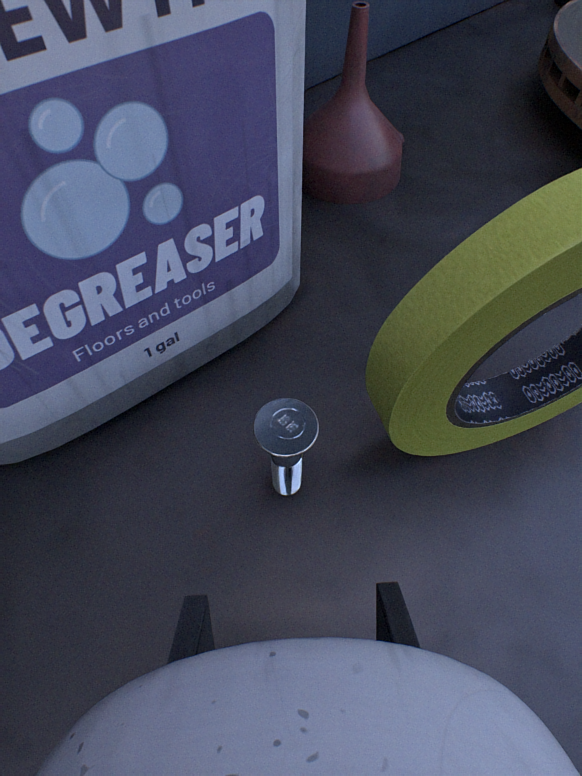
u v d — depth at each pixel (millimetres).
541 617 170
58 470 199
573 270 114
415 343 128
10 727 150
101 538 184
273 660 58
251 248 190
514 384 196
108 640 164
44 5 96
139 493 194
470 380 227
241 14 125
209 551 182
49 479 197
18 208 121
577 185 111
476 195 306
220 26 123
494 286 112
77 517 188
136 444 206
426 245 279
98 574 177
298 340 239
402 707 51
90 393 186
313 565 180
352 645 61
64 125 115
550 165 327
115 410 203
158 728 51
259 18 130
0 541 182
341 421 214
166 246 161
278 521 189
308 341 238
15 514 188
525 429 209
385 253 275
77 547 182
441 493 196
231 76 135
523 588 175
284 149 171
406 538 185
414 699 53
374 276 264
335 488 196
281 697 52
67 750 55
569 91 323
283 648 60
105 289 156
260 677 55
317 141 285
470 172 320
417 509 192
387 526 188
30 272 135
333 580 177
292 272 230
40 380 166
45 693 155
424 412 154
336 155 282
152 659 161
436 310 123
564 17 353
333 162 283
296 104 166
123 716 55
